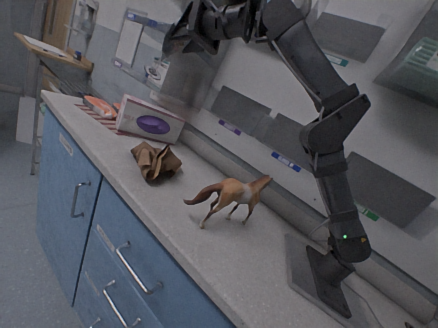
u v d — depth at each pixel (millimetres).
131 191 365
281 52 331
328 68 292
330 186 338
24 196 1103
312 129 309
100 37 1162
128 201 361
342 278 371
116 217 422
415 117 436
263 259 381
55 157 600
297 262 411
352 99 291
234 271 313
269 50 609
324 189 351
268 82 622
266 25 309
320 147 312
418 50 346
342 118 291
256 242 425
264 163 659
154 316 387
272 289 317
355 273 532
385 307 441
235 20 317
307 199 595
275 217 612
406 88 439
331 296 344
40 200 754
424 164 435
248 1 303
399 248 477
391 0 431
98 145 456
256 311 263
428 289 456
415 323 439
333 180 333
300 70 313
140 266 391
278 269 375
